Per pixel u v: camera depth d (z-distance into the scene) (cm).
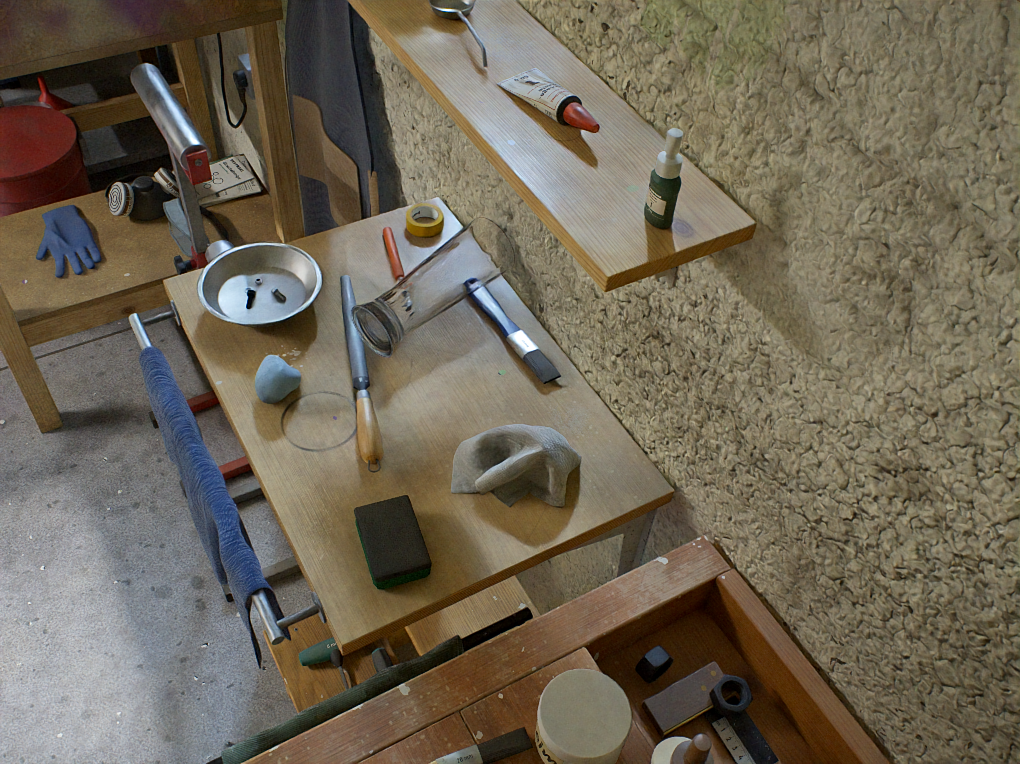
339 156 163.4
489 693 93.0
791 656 96.7
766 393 89.2
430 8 101.1
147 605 190.8
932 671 81.6
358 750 88.7
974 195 62.3
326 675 160.4
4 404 221.2
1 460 211.2
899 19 62.7
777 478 92.3
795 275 79.4
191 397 225.5
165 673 182.0
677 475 108.6
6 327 193.3
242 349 120.0
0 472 209.2
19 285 201.7
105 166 266.0
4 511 202.9
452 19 99.9
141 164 280.8
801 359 83.0
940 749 84.4
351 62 148.1
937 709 83.0
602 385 117.1
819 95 71.4
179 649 185.2
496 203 126.1
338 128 160.1
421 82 94.5
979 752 80.4
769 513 95.5
